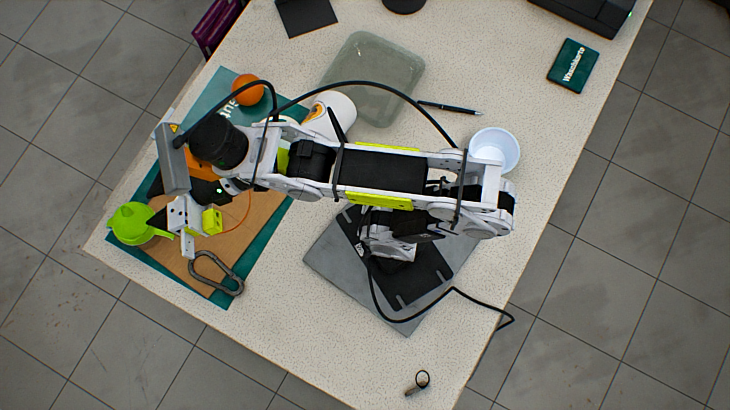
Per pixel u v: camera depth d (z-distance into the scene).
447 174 1.280
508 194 0.871
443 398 1.166
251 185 0.856
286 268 1.235
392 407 1.164
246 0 1.539
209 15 1.489
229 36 1.371
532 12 1.375
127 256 1.246
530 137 1.298
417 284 1.201
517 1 1.383
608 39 1.353
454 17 1.374
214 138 0.818
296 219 1.260
